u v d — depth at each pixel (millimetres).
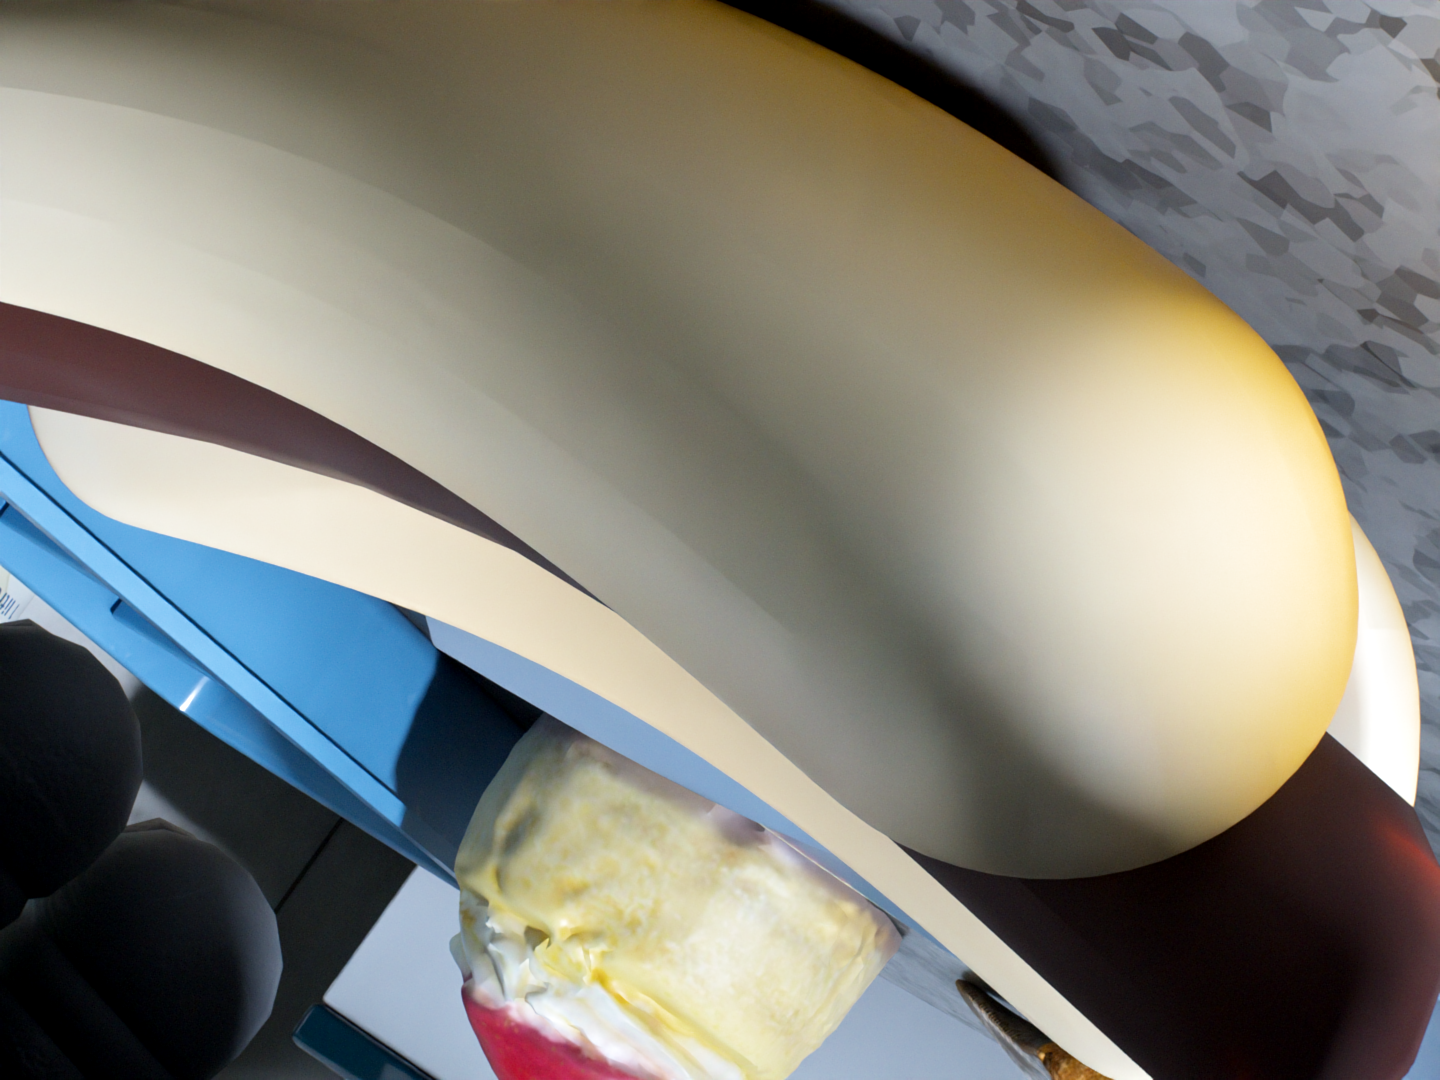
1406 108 163
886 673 163
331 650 562
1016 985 202
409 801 591
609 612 227
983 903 180
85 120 207
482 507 187
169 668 674
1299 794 169
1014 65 191
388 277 189
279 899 1008
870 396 168
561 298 181
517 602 233
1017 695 160
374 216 191
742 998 532
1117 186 198
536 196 185
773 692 169
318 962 1038
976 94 198
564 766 542
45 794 143
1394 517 219
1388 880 168
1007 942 182
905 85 204
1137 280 175
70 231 208
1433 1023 314
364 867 1037
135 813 935
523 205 185
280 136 197
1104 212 203
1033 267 173
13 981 155
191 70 203
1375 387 200
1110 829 163
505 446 183
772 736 171
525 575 232
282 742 668
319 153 195
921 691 162
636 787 534
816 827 215
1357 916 166
